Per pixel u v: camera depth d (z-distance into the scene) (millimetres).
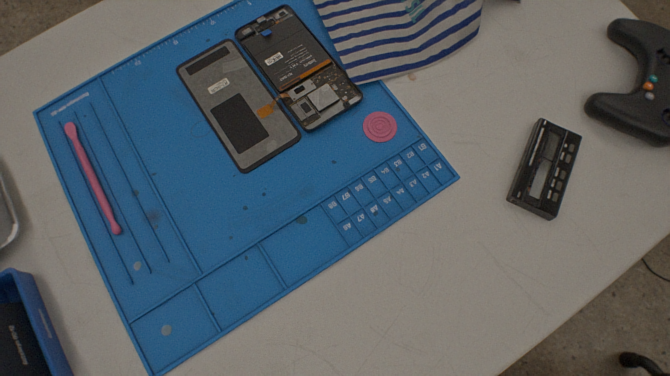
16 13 1296
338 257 400
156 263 402
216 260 403
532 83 468
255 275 398
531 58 479
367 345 378
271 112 453
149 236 411
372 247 408
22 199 427
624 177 429
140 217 417
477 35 490
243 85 465
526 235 410
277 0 507
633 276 997
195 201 423
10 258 406
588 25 496
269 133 445
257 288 394
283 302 392
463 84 468
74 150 443
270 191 425
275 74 463
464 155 439
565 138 427
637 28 459
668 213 416
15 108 465
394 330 382
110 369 372
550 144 429
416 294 393
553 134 433
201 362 374
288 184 428
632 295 981
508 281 396
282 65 467
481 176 431
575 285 393
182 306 388
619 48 484
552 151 426
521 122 451
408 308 389
